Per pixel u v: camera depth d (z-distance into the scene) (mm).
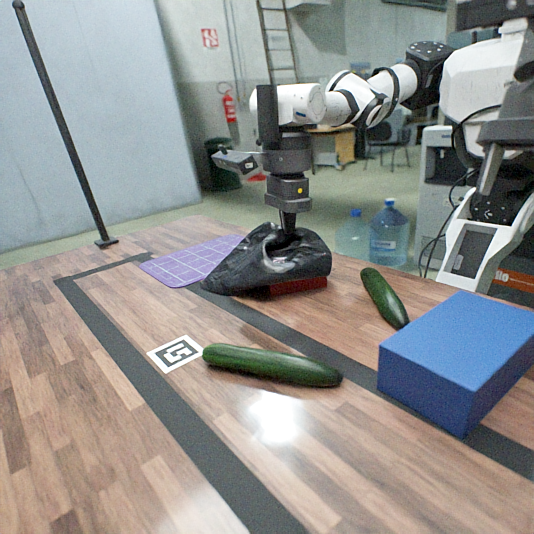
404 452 358
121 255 998
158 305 703
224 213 4168
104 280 846
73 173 3763
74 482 364
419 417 396
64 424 439
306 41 5864
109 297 759
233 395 458
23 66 3220
